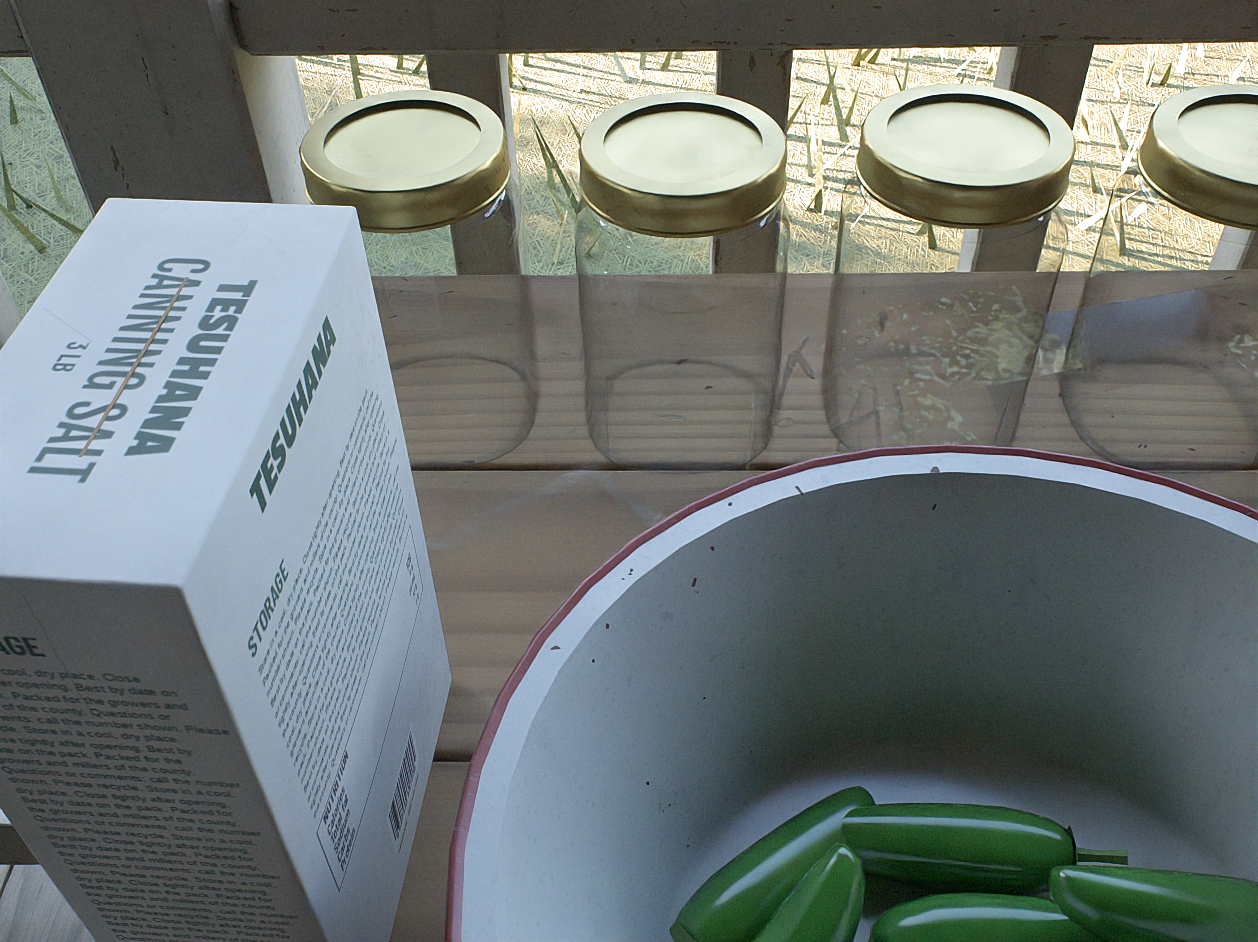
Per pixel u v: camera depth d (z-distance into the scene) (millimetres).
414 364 552
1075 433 509
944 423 515
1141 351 546
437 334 567
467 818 288
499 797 293
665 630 351
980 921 332
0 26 543
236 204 297
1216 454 498
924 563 379
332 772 295
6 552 217
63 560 215
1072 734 389
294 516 261
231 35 539
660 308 577
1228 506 354
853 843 355
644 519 480
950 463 371
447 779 399
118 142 569
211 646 224
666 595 349
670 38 538
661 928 353
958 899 339
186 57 539
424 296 589
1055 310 569
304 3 531
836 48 543
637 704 346
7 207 2093
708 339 560
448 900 274
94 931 308
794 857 347
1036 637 383
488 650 436
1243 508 353
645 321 570
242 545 235
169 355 257
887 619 385
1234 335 552
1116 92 2276
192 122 561
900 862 352
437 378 545
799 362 545
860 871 324
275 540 252
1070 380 533
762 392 532
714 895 339
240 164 575
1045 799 384
